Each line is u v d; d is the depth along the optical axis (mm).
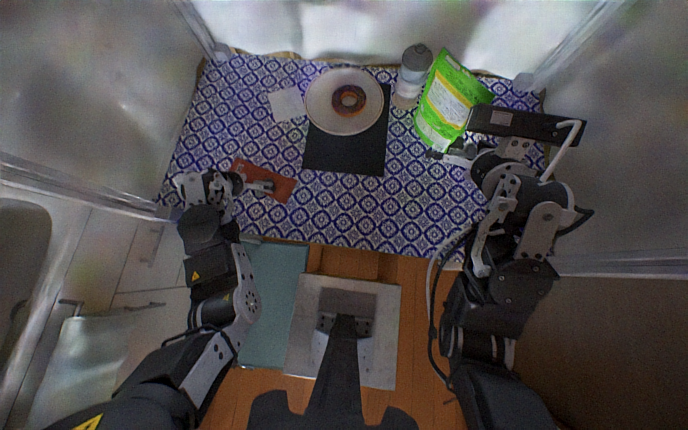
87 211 613
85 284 644
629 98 501
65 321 566
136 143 619
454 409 1142
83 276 637
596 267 465
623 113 504
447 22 631
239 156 706
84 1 468
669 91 430
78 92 486
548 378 774
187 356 240
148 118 641
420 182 676
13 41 390
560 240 615
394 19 645
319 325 801
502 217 258
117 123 568
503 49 698
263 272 1314
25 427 514
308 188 676
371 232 641
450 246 628
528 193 237
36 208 667
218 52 765
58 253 566
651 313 530
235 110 747
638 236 443
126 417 174
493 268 256
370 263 1325
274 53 1074
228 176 474
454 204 658
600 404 613
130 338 797
